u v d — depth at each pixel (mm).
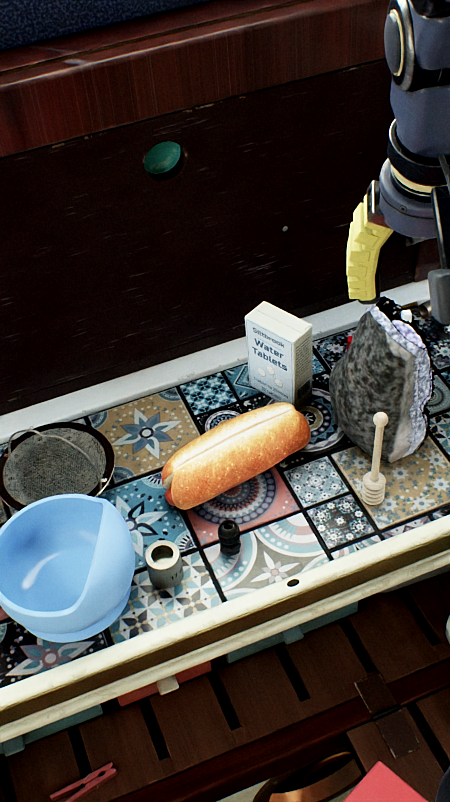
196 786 934
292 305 963
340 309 994
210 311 923
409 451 838
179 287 886
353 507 808
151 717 995
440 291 408
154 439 881
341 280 965
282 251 906
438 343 947
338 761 1296
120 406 915
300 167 843
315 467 843
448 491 813
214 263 883
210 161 801
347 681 1005
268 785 1024
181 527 806
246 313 945
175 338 930
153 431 888
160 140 768
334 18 743
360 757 944
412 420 803
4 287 808
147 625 740
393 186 476
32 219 772
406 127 426
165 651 717
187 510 819
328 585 746
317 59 764
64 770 956
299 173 848
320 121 817
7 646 735
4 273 798
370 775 646
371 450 826
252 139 802
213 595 755
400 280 1005
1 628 747
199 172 805
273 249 899
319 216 893
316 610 791
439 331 959
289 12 733
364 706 982
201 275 887
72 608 688
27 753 972
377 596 1077
